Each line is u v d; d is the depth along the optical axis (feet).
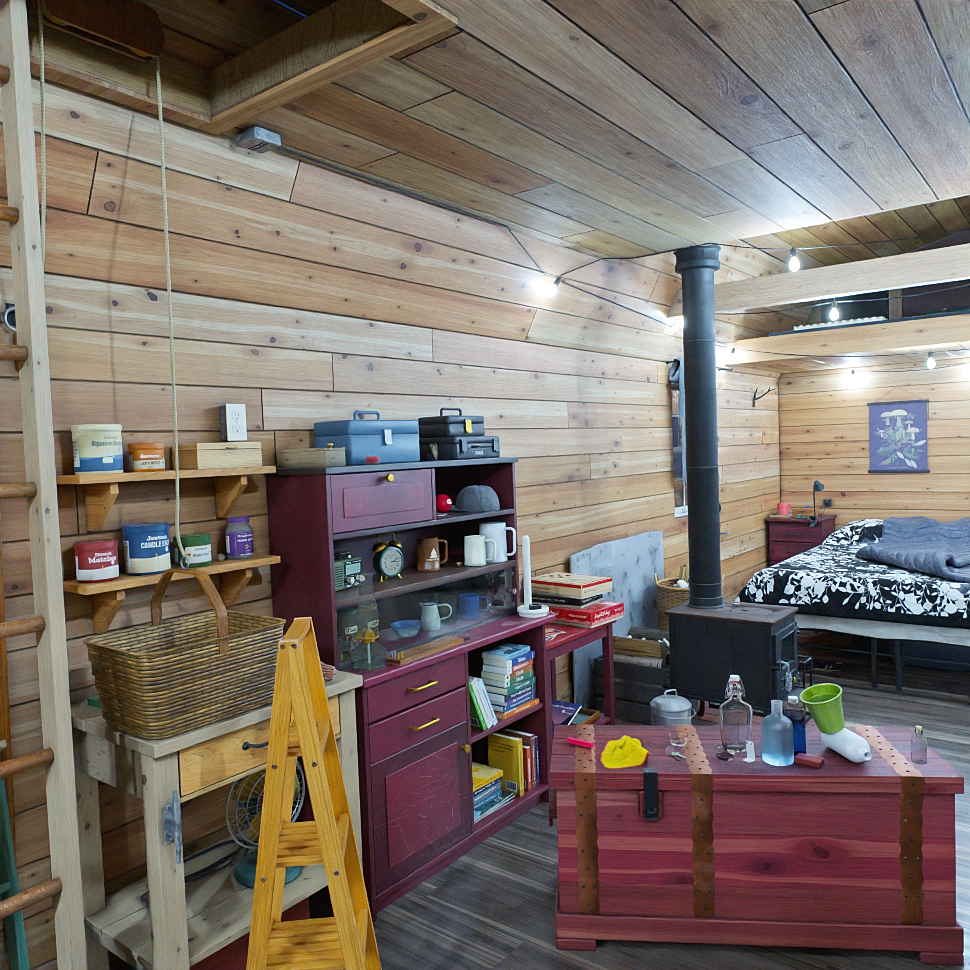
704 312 12.474
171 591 7.755
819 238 17.537
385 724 8.141
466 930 7.827
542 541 12.924
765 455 21.528
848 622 14.803
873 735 7.964
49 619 5.390
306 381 9.078
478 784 9.756
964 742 12.065
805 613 15.189
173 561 7.773
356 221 8.992
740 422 20.034
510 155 8.186
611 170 8.780
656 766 7.417
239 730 6.542
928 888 7.074
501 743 10.324
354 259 9.226
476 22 5.590
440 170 8.541
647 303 14.802
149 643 6.804
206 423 8.064
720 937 7.272
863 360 19.391
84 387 7.095
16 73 5.225
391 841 8.194
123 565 7.375
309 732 5.503
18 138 5.239
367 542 9.784
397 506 8.836
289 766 6.242
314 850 5.776
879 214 16.832
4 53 5.284
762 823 7.219
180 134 7.099
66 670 5.474
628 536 15.273
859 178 9.334
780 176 9.166
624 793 7.355
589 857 7.420
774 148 8.270
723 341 18.276
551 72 6.383
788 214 10.744
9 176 5.349
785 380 22.243
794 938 7.192
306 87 6.383
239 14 6.969
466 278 10.799
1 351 5.210
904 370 20.419
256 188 7.893
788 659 12.613
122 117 6.683
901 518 19.687
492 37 5.803
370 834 7.968
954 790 6.954
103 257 7.127
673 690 11.845
